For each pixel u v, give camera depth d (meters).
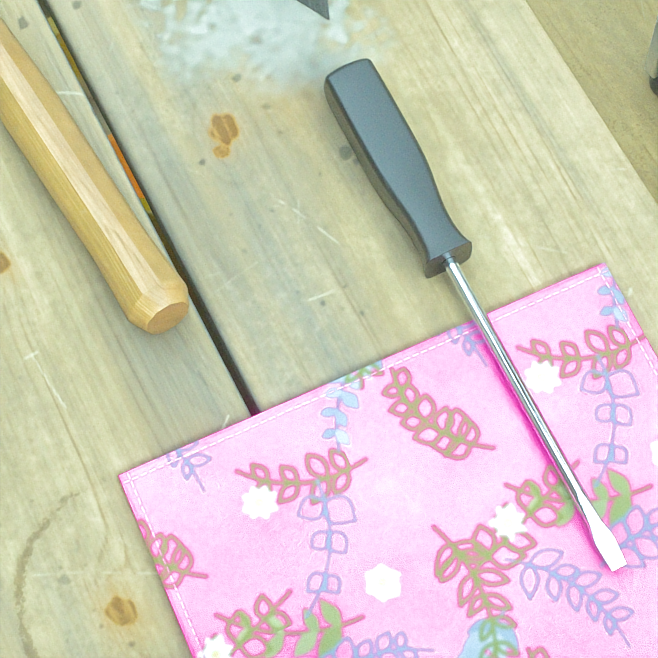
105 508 0.714
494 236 0.748
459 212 0.753
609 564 0.684
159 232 1.069
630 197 0.751
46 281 0.752
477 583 0.690
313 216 0.756
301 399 0.722
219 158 0.769
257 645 0.686
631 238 0.744
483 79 0.776
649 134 1.639
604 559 0.685
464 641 0.682
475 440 0.711
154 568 0.703
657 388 0.715
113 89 0.785
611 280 0.733
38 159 0.737
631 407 0.713
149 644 0.692
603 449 0.707
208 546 0.701
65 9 0.801
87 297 0.748
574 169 0.758
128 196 0.765
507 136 0.765
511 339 0.726
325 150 0.768
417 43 0.785
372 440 0.714
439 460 0.709
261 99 0.779
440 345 0.727
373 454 0.711
